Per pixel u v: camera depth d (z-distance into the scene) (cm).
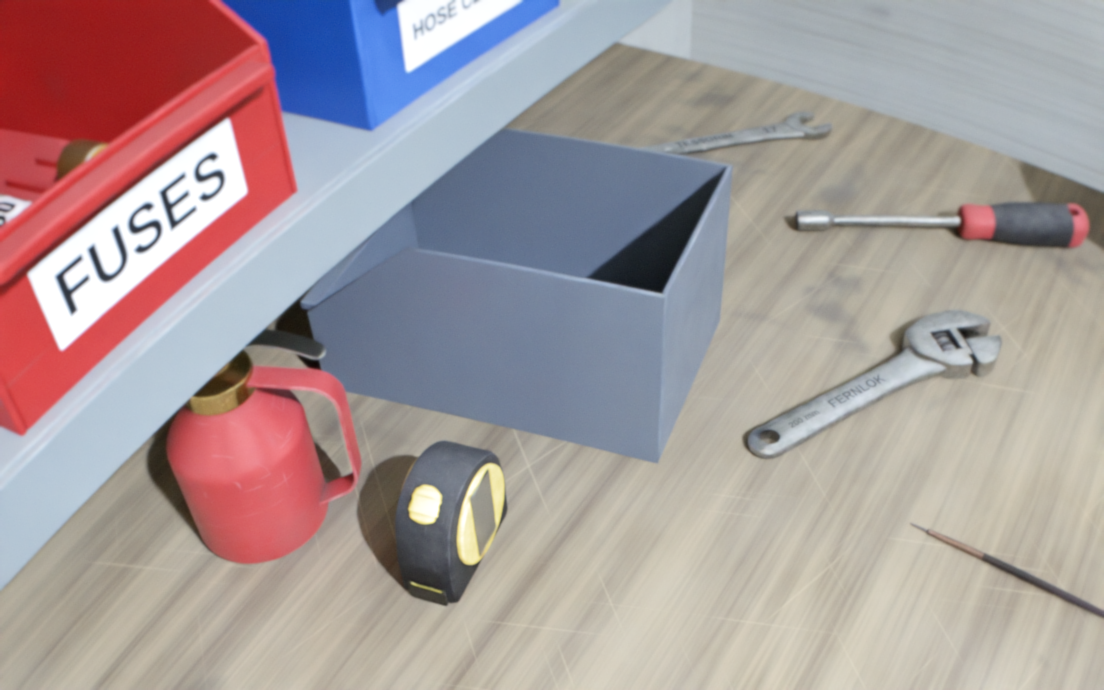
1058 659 54.9
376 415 65.7
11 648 57.2
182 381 34.5
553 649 56.0
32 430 30.6
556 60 45.1
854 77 103.5
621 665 55.4
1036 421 64.4
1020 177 80.3
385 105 38.8
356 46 35.8
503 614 57.3
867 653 55.4
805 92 87.5
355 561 59.5
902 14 94.8
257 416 53.5
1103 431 64.0
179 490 63.0
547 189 65.2
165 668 56.1
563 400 61.1
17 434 30.4
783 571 58.3
